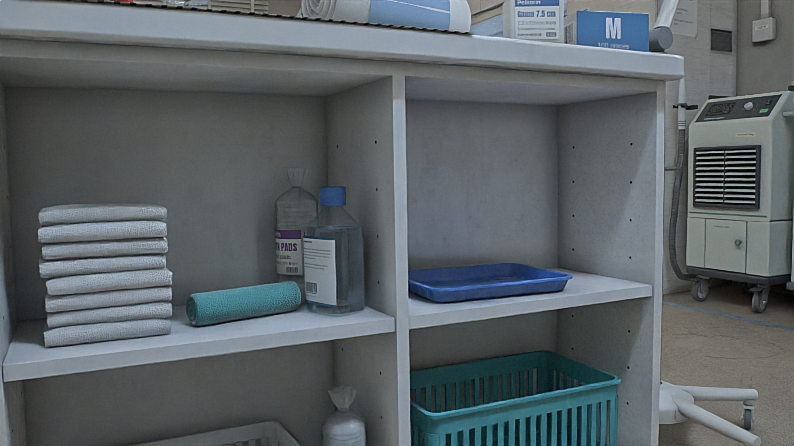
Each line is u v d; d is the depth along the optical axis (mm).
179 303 975
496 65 886
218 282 998
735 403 1714
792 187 2740
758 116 2719
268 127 1017
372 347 941
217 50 740
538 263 1268
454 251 1182
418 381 1144
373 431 954
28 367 678
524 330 1264
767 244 2697
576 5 3574
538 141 1249
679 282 3290
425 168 1145
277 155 1026
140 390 957
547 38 964
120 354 719
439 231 1165
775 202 2694
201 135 973
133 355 725
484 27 4988
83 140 902
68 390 914
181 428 987
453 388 1200
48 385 902
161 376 970
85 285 741
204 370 997
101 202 918
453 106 1161
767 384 1857
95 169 911
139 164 937
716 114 2927
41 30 639
